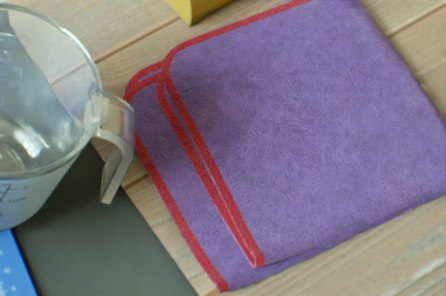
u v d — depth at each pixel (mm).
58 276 491
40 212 509
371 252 492
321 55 541
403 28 559
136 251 497
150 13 568
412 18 563
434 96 536
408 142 513
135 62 551
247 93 530
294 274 487
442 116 524
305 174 505
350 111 523
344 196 498
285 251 483
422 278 484
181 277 490
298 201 497
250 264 485
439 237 495
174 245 496
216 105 526
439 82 541
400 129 517
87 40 559
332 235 489
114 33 561
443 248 492
